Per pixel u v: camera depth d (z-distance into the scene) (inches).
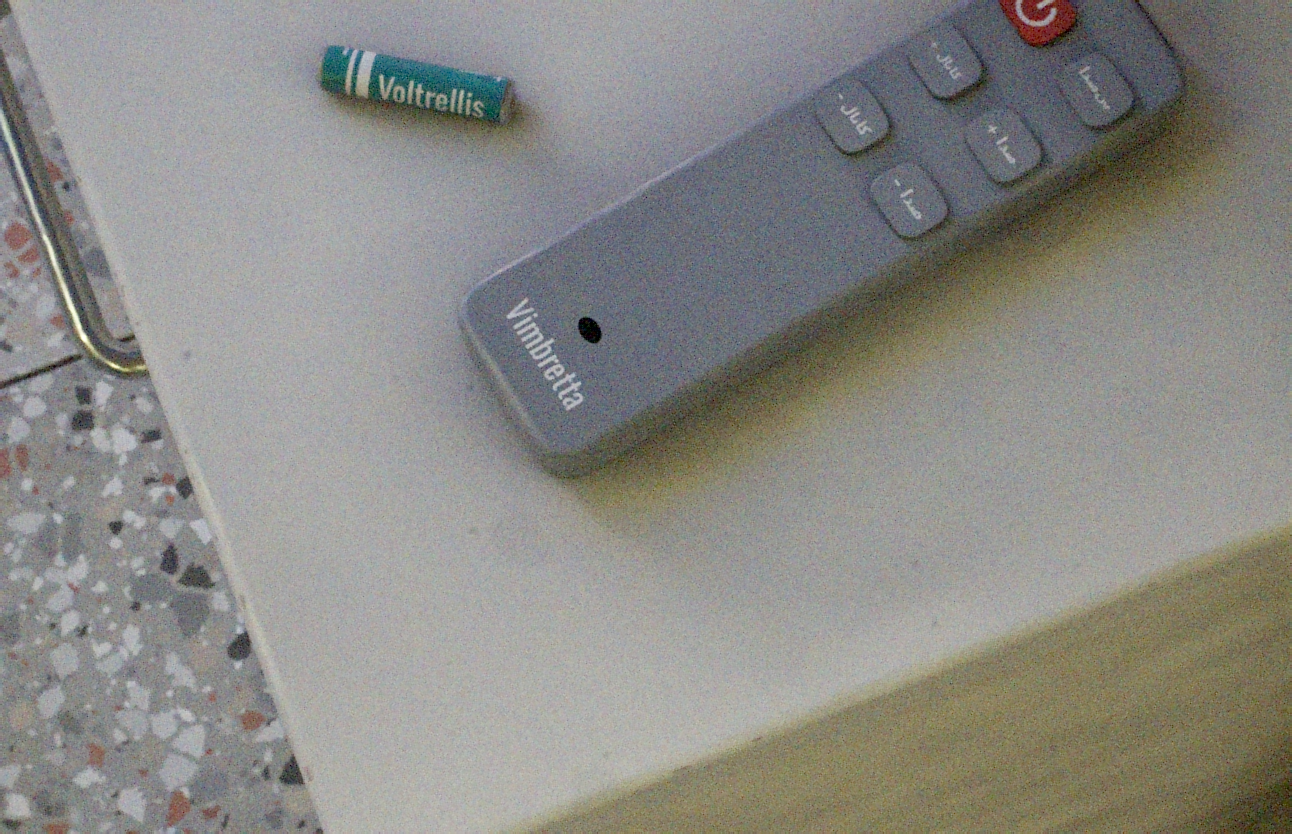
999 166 29.30
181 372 29.77
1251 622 34.35
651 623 29.11
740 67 30.47
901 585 29.17
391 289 29.95
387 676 29.01
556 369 28.95
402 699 28.96
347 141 30.33
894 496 29.38
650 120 30.34
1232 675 37.51
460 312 29.12
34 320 66.30
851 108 29.46
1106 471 29.42
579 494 29.42
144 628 64.62
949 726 33.13
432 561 29.28
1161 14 30.56
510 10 30.65
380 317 29.88
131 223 30.14
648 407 28.86
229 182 30.24
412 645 29.08
